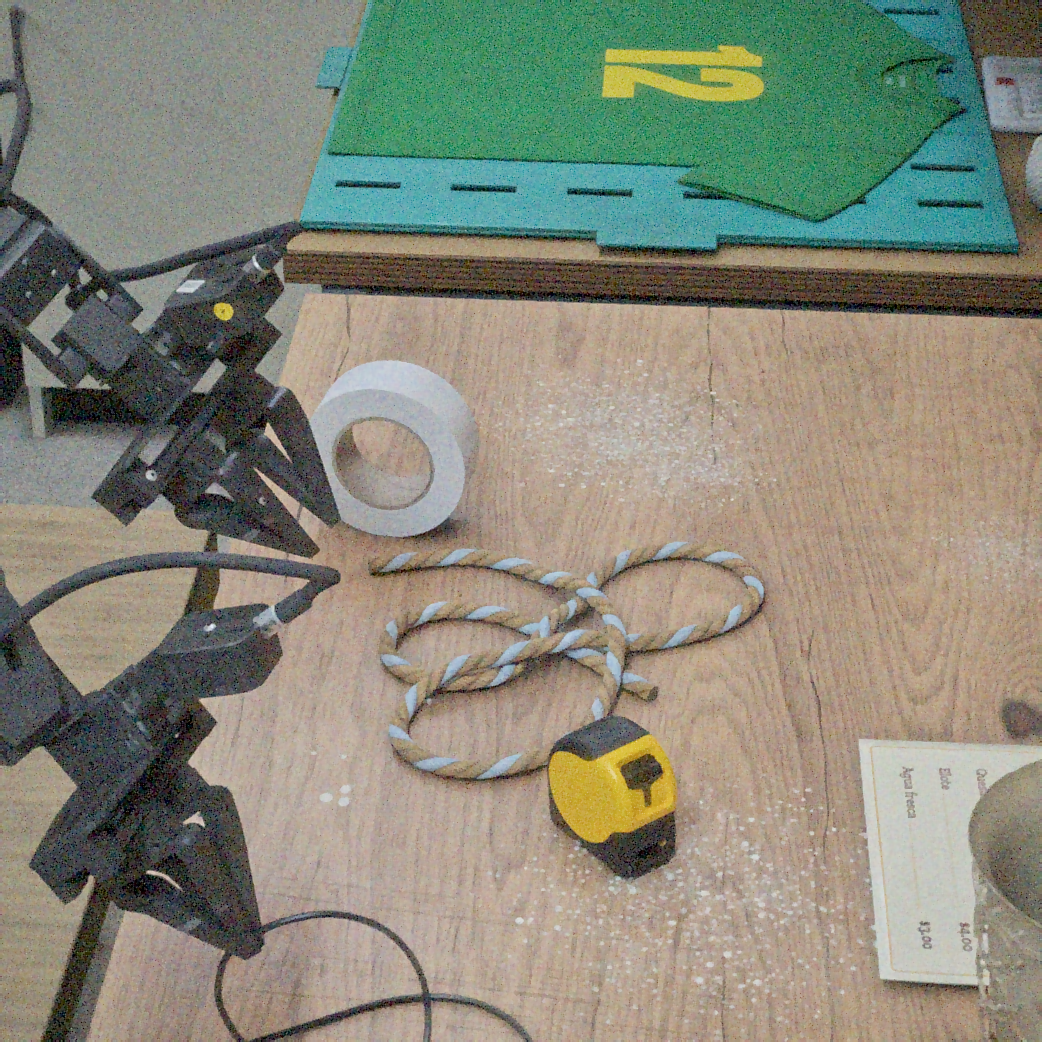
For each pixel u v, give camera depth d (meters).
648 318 2.038
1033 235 2.179
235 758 1.536
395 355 1.980
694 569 1.722
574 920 1.413
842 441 1.873
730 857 1.461
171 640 1.179
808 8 2.596
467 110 2.357
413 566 1.712
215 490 3.567
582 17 2.567
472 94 2.390
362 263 2.142
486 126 2.326
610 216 2.174
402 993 1.361
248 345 1.428
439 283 2.148
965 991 1.367
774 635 1.655
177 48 3.349
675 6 2.599
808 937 1.403
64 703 1.204
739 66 2.458
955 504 1.798
